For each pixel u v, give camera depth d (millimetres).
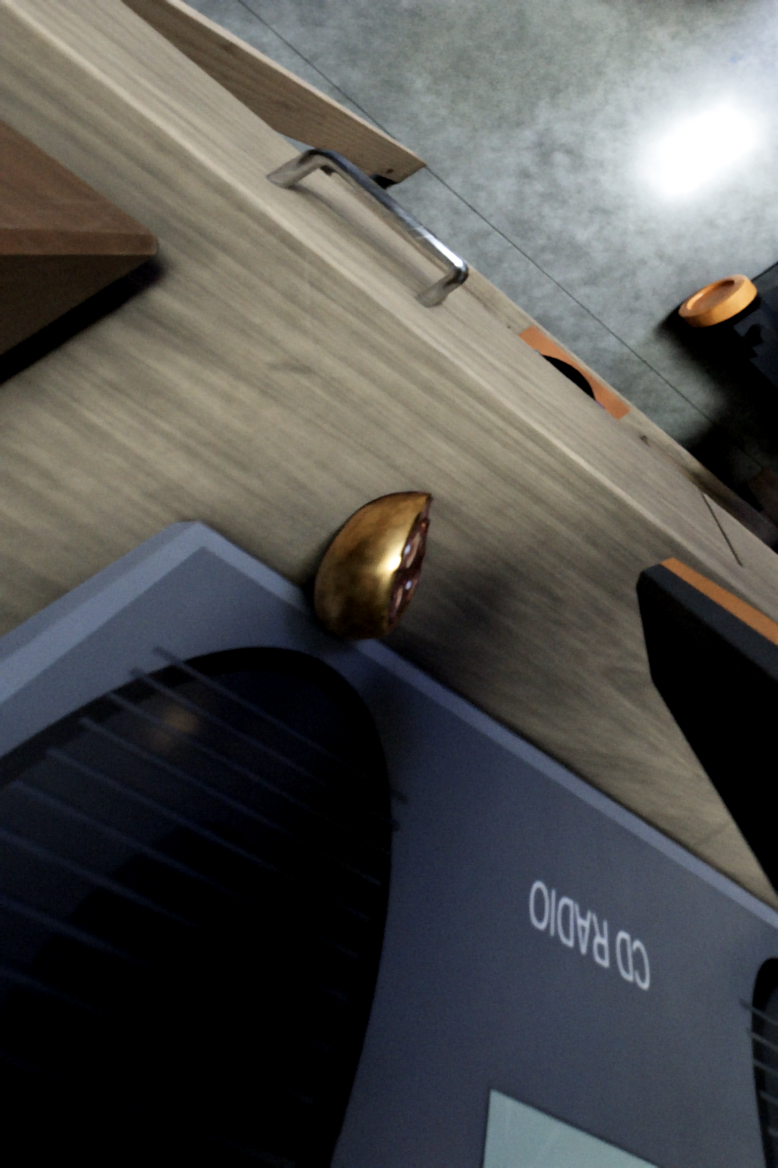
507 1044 71
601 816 113
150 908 57
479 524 114
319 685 89
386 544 94
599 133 948
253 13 819
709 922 113
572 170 945
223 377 101
